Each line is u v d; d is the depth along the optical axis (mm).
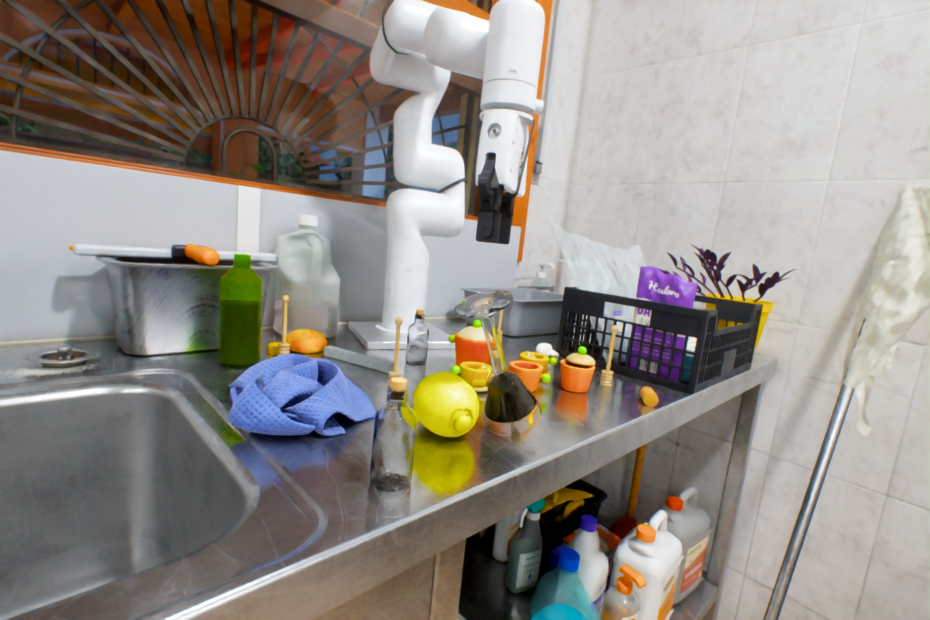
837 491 1208
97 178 772
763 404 1322
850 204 1170
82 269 780
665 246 1505
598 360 974
